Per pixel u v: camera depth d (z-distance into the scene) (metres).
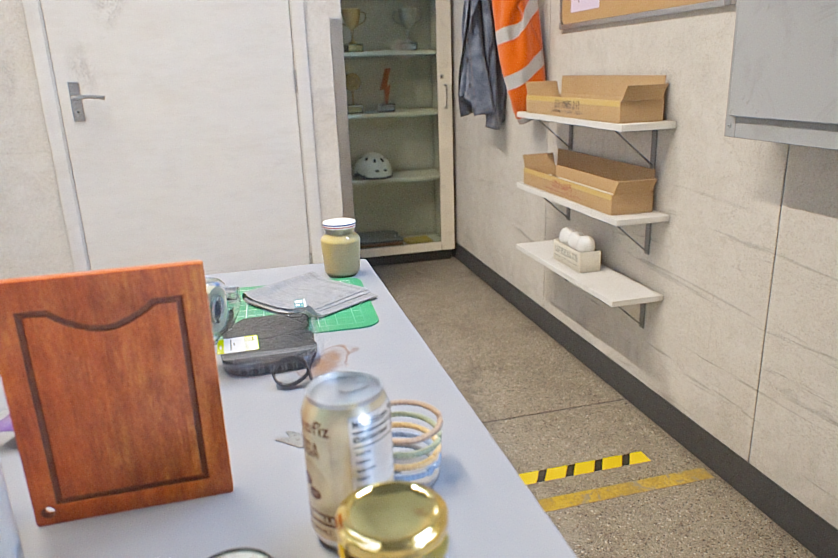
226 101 2.788
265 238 2.988
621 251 2.175
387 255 3.872
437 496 0.419
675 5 1.761
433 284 3.510
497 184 3.194
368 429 0.462
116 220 2.809
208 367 0.534
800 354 1.491
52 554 0.503
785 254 1.503
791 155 1.456
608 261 2.263
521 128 2.848
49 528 0.533
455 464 0.599
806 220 1.435
